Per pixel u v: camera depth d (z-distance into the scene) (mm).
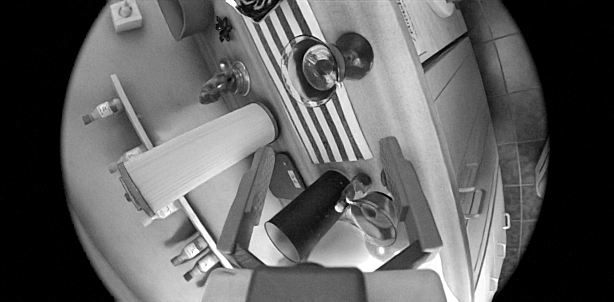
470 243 455
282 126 572
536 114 778
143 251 537
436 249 85
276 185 732
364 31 310
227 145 464
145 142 501
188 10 478
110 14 525
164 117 616
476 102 670
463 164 457
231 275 76
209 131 455
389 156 131
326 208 425
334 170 503
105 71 521
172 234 592
